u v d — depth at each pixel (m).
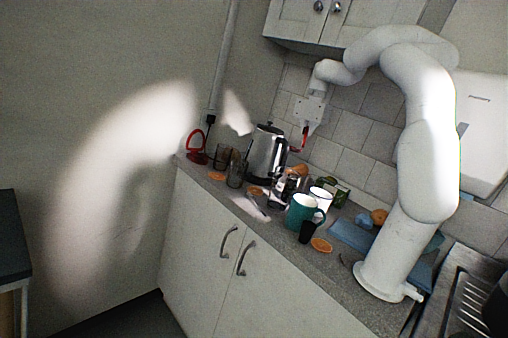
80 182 0.901
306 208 0.732
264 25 1.155
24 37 0.658
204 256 1.026
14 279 0.519
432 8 0.757
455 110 0.776
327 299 0.656
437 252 0.908
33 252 0.897
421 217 0.480
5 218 0.634
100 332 1.207
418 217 0.484
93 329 1.211
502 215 0.818
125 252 1.170
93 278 1.112
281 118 1.384
